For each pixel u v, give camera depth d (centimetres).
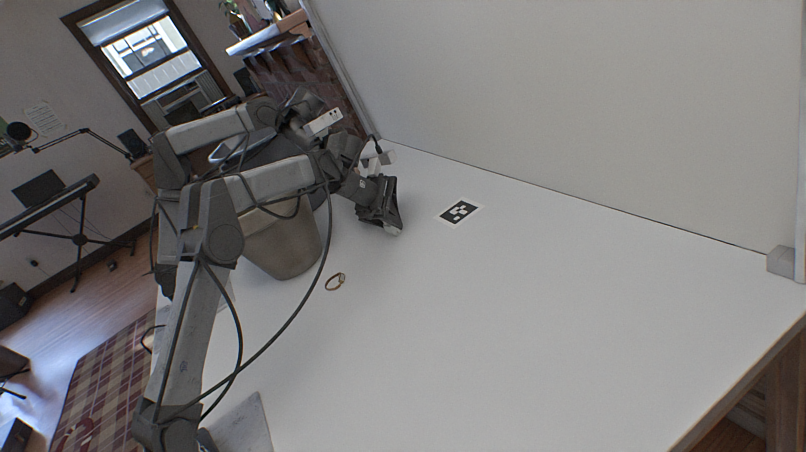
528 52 71.8
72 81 425.8
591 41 60.2
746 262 57.1
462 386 60.2
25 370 312.9
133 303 336.4
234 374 58.4
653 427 46.0
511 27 71.7
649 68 55.3
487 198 97.2
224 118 95.8
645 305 58.3
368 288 88.6
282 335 88.1
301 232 100.3
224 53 478.4
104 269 443.8
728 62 47.1
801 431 64.0
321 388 71.4
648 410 47.6
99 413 230.5
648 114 59.4
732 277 56.2
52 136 430.6
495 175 104.1
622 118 63.5
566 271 69.3
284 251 99.1
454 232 91.8
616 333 56.7
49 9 403.8
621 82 60.0
